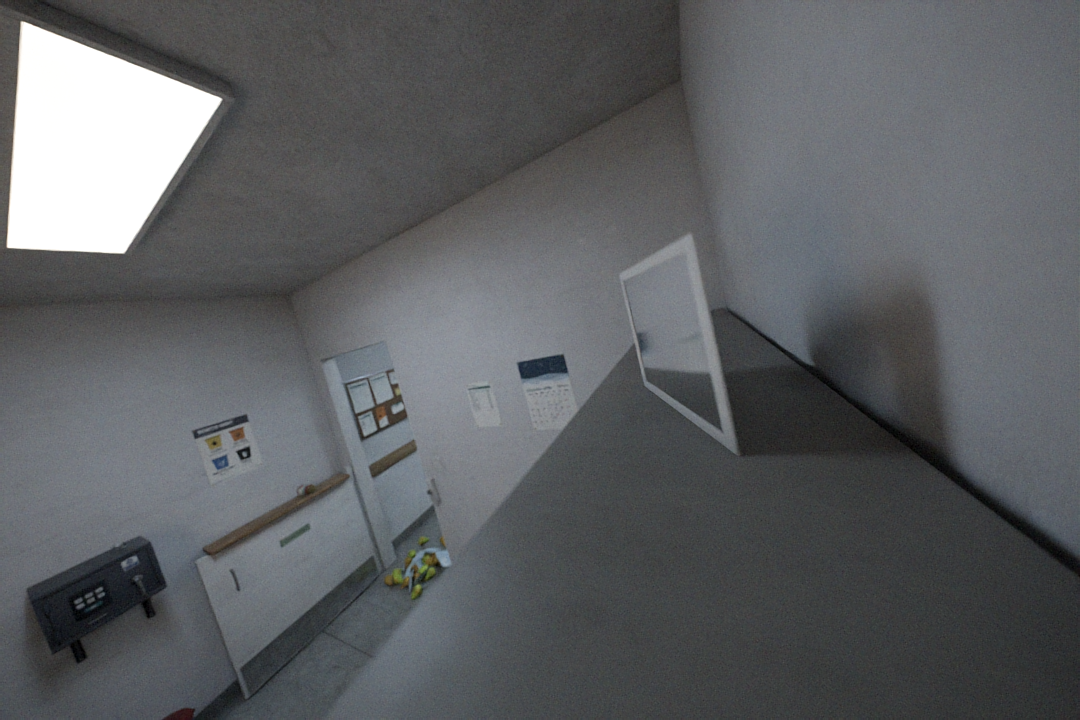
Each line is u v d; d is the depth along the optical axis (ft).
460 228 5.817
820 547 0.503
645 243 4.410
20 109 2.168
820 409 0.924
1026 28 0.364
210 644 6.510
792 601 0.435
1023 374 0.451
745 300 2.614
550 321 5.323
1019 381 0.459
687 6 2.430
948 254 0.535
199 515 6.707
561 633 0.472
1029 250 0.410
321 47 2.384
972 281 0.501
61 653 5.114
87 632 4.876
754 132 1.442
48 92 2.107
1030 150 0.385
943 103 0.486
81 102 2.225
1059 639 0.334
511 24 2.590
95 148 2.615
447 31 2.511
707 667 0.386
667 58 3.440
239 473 7.372
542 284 5.262
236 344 7.765
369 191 4.586
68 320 5.746
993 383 0.502
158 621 5.998
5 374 5.136
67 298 5.549
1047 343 0.411
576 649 0.445
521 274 5.410
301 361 8.951
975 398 0.542
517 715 0.387
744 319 2.878
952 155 0.489
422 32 2.467
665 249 0.926
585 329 5.061
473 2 2.342
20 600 4.906
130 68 2.090
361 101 2.971
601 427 1.204
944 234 0.534
